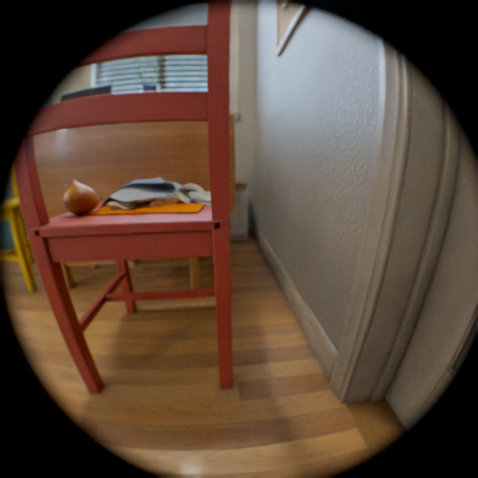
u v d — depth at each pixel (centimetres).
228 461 37.4
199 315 84.1
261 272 120.8
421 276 36.8
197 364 61.8
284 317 83.3
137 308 87.3
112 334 71.8
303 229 76.8
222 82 30.5
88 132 70.3
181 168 78.4
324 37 50.7
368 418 44.7
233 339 72.0
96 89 88.6
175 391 52.9
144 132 72.9
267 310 87.6
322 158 60.0
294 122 81.3
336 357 51.7
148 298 63.1
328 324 59.3
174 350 66.7
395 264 36.5
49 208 76.9
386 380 46.2
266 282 109.9
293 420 46.0
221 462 37.1
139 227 37.7
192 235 40.3
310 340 69.3
